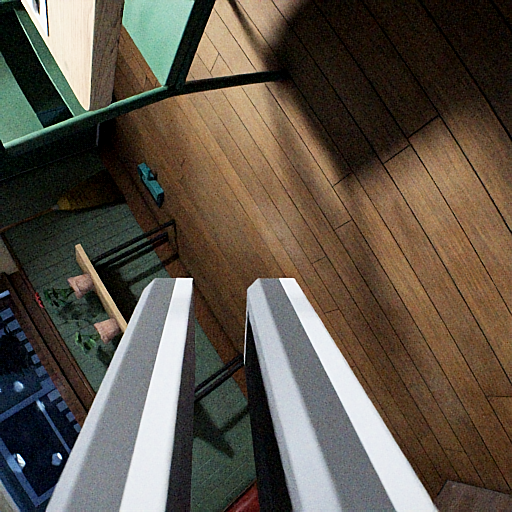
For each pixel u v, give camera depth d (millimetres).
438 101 821
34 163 2266
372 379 1526
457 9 700
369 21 850
